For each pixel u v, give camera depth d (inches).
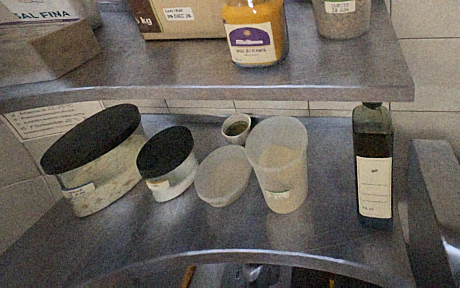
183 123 30.01
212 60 16.13
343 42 16.43
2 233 38.46
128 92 14.84
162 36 18.91
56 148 22.46
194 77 14.78
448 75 24.26
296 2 22.84
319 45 16.39
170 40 19.03
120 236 21.72
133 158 24.43
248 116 27.86
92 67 16.83
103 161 24.83
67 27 16.59
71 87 15.26
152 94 14.68
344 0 15.44
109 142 21.81
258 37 13.85
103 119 24.09
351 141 25.78
